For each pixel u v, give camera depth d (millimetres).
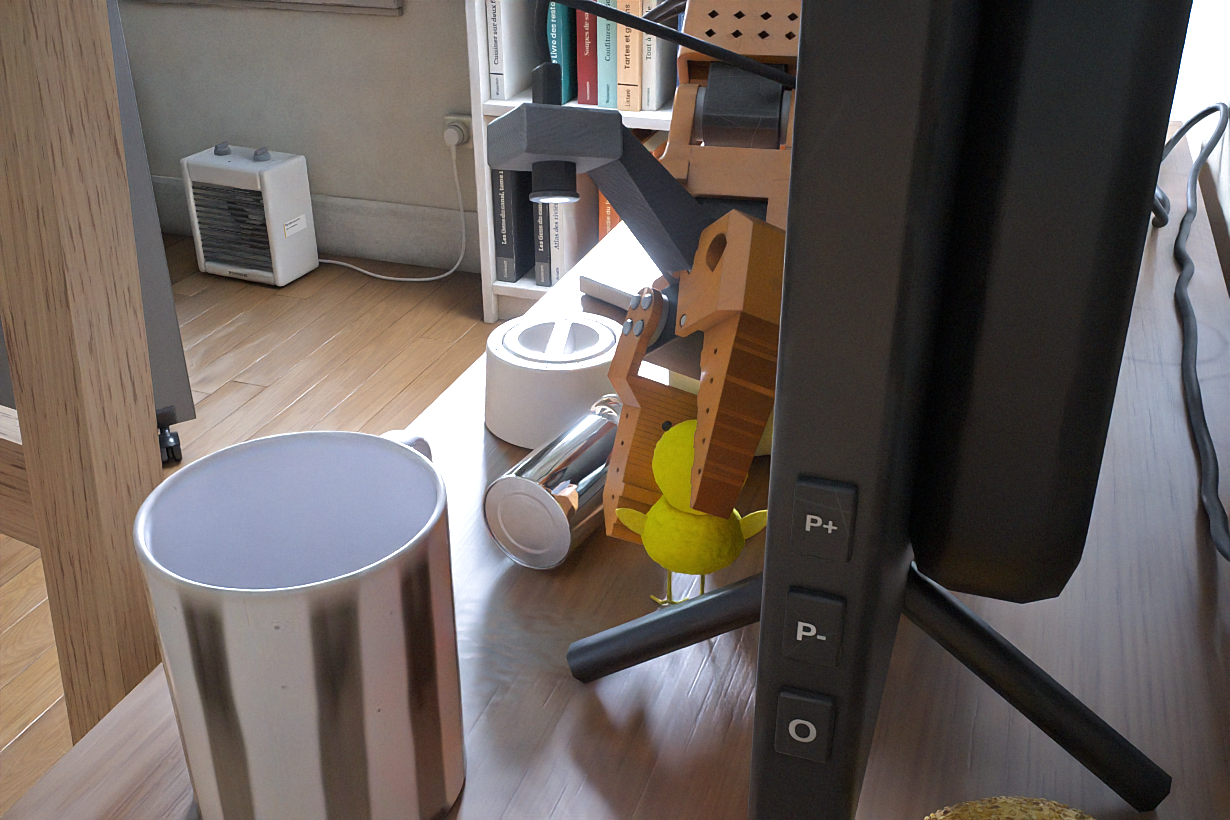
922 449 306
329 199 2583
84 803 357
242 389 2060
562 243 2206
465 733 383
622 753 375
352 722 310
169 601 295
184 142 2652
